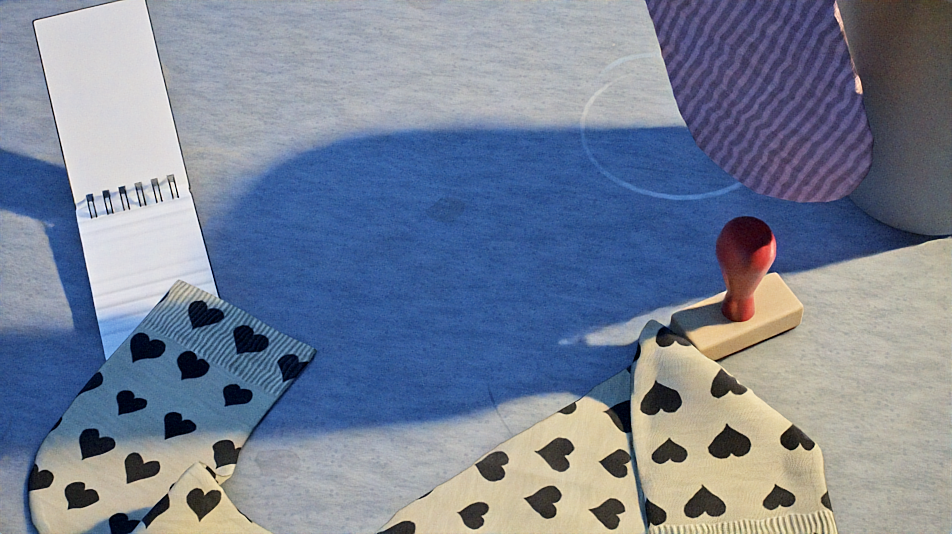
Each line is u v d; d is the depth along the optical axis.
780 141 0.710
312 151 0.882
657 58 0.921
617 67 0.917
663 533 0.708
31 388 0.780
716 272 0.813
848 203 0.840
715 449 0.734
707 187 0.852
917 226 0.819
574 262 0.821
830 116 0.686
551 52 0.928
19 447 0.757
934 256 0.814
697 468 0.729
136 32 0.857
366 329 0.797
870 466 0.731
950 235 0.823
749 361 0.774
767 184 0.737
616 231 0.834
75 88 0.850
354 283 0.817
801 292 0.801
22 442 0.759
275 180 0.868
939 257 0.813
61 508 0.730
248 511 0.729
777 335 0.783
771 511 0.714
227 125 0.898
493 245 0.831
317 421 0.761
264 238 0.840
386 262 0.826
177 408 0.766
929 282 0.802
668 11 0.709
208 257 0.829
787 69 0.681
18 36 0.959
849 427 0.746
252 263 0.829
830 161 0.703
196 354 0.782
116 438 0.755
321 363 0.784
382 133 0.889
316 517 0.725
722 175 0.857
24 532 0.725
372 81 0.917
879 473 0.728
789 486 0.722
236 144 0.888
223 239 0.841
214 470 0.741
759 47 0.682
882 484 0.724
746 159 0.733
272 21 0.957
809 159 0.708
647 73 0.913
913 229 0.821
